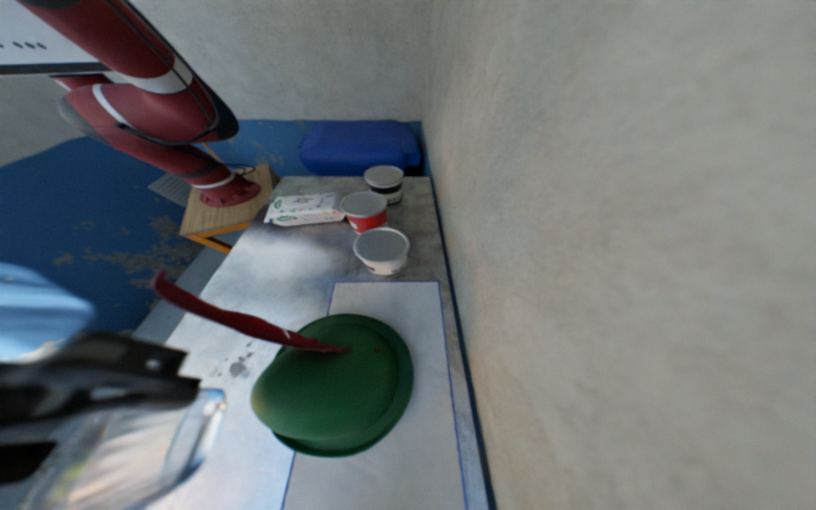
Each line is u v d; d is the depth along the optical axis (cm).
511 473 19.9
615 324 10.2
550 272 14.6
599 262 11.0
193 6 66.0
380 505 22.6
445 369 31.3
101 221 94.3
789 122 5.6
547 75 14.9
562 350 13.5
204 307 19.1
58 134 82.6
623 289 9.8
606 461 10.7
